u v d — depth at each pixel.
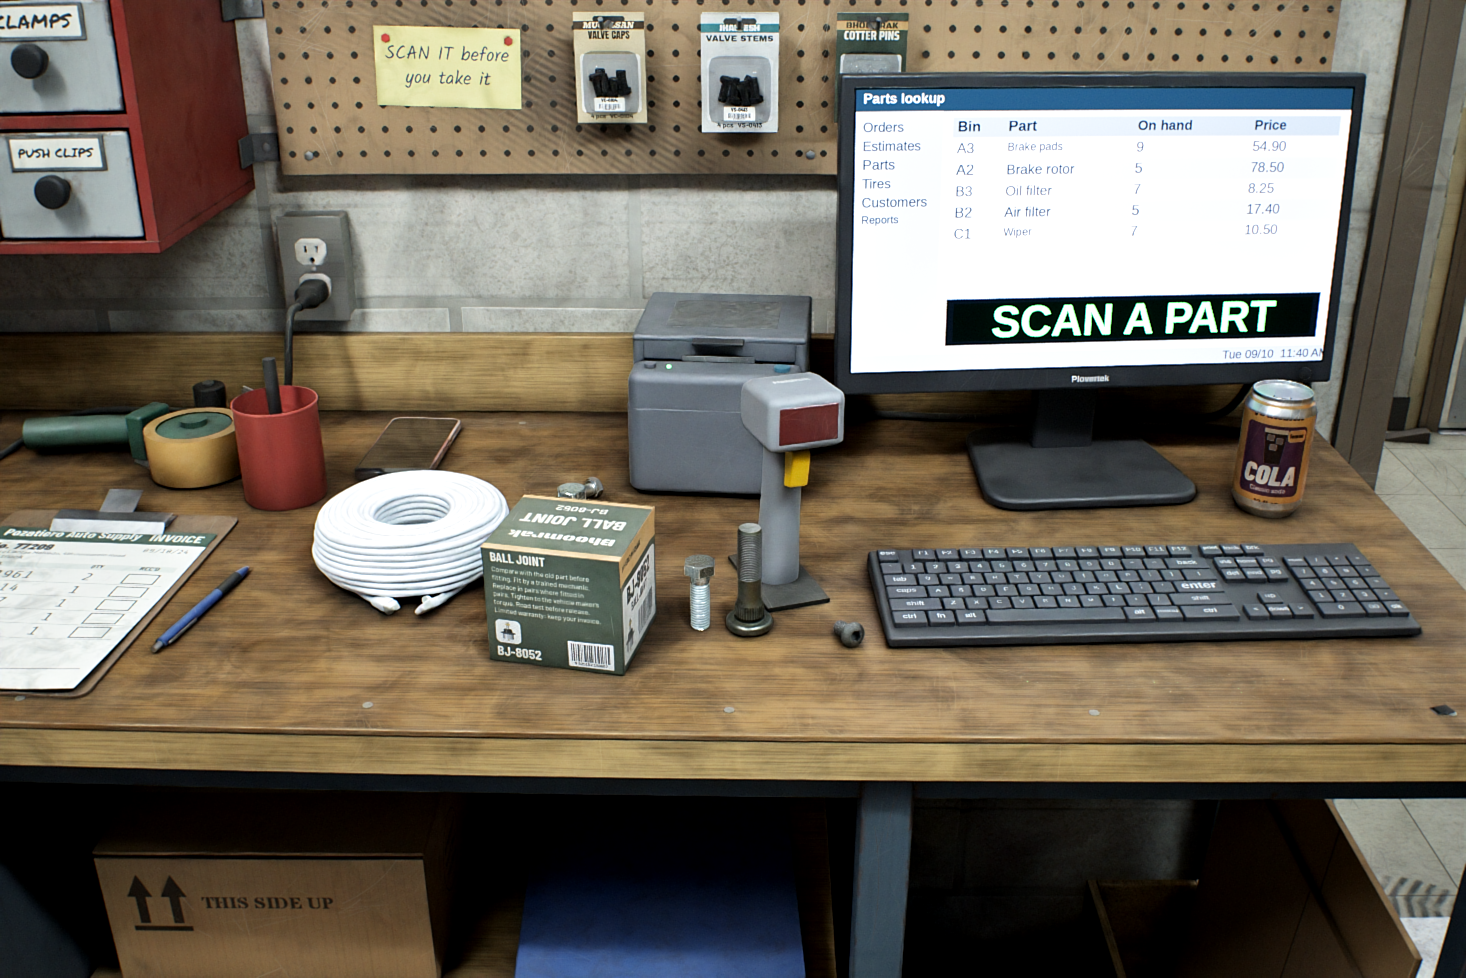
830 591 1.224
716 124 1.413
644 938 1.309
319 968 1.319
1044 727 1.034
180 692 1.076
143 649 1.134
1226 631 1.138
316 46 1.447
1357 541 1.309
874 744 1.029
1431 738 1.018
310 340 1.579
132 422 1.462
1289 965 1.441
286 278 1.536
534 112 1.471
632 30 1.403
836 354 1.359
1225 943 1.616
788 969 1.272
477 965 1.369
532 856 1.416
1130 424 1.556
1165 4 1.412
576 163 1.492
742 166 1.489
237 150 1.475
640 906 1.349
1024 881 1.897
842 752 1.032
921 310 1.348
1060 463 1.443
